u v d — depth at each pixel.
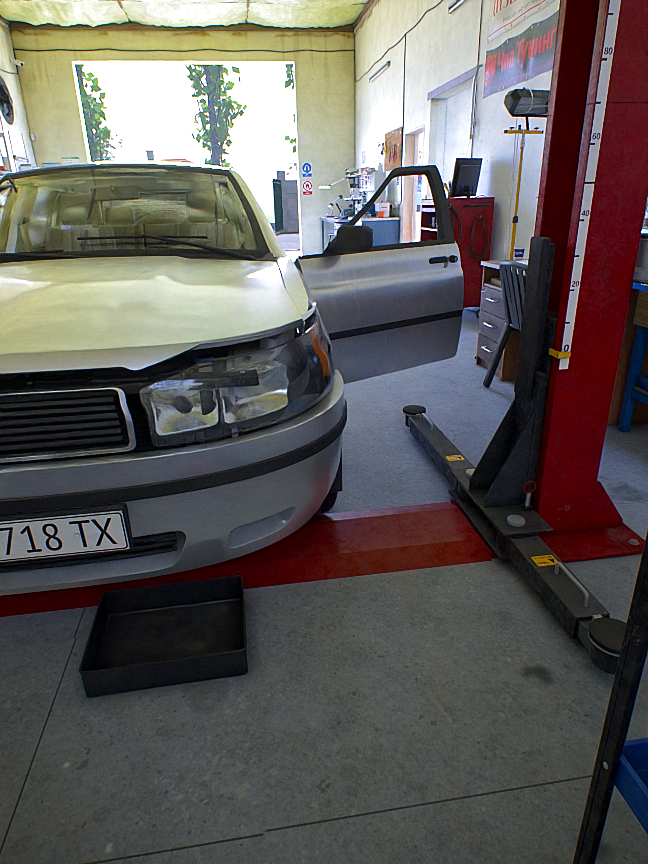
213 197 3.658
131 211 4.532
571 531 2.059
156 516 1.355
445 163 7.284
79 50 9.963
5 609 1.771
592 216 1.638
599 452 1.948
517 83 4.875
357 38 10.331
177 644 1.615
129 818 1.163
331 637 1.628
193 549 1.449
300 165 11.186
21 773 1.262
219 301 1.629
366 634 1.635
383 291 2.860
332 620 1.693
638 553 1.954
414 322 3.032
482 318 4.030
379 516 2.187
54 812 1.178
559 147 1.785
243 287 1.798
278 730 1.346
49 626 1.703
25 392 1.264
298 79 10.632
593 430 1.911
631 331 2.846
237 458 1.378
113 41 10.001
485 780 1.217
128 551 1.430
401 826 1.133
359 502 2.348
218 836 1.125
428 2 6.765
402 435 2.998
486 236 5.387
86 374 1.440
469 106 7.075
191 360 1.678
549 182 1.821
